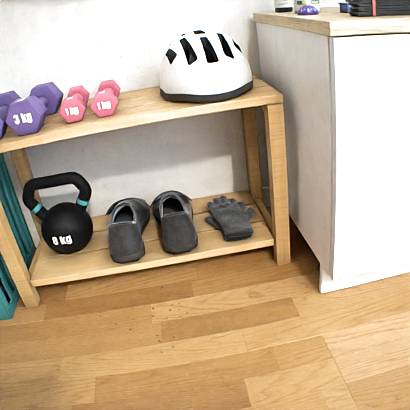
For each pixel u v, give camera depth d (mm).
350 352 749
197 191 1246
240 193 1233
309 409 653
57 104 953
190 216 1027
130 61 1044
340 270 811
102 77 1053
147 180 1208
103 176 1183
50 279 968
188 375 758
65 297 1013
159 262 986
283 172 908
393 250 809
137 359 808
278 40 868
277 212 953
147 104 906
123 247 951
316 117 744
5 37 962
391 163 713
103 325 909
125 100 970
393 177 727
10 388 757
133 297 986
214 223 1081
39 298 1009
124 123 821
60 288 1049
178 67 839
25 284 953
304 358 756
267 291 946
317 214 846
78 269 986
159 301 963
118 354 825
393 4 629
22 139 805
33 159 1128
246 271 1023
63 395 737
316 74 697
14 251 910
